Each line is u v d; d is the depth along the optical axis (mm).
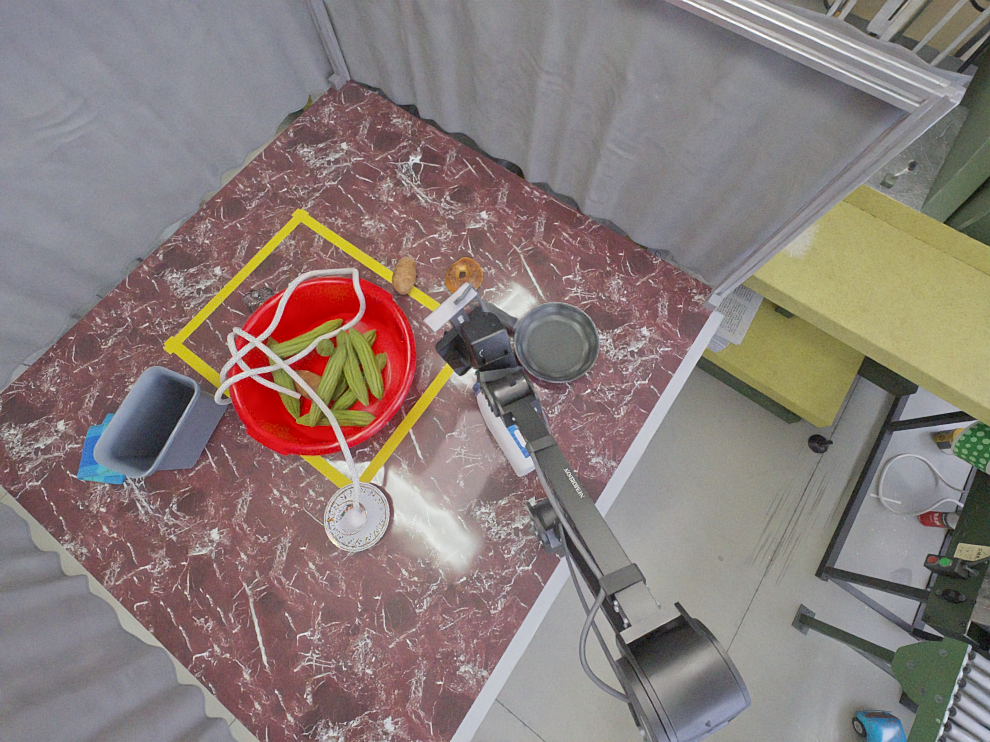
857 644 1242
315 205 1111
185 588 845
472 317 651
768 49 588
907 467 1638
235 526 879
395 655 809
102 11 763
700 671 325
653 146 832
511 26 814
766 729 1394
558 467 506
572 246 1071
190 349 994
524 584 844
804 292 1003
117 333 1007
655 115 779
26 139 780
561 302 1026
